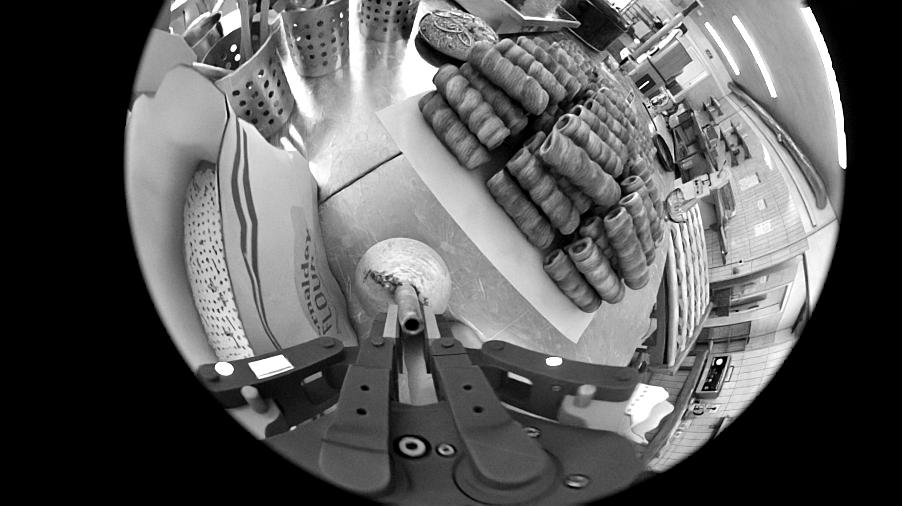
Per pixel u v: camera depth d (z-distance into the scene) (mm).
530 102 263
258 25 119
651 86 1139
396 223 239
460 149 280
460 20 384
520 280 273
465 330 185
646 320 345
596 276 242
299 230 101
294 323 59
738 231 1343
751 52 1154
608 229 246
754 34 791
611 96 387
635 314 338
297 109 227
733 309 1592
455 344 61
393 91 310
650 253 245
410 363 137
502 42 282
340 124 252
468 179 304
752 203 1315
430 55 377
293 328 56
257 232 53
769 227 833
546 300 274
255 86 129
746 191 1535
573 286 262
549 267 269
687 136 3938
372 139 266
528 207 280
